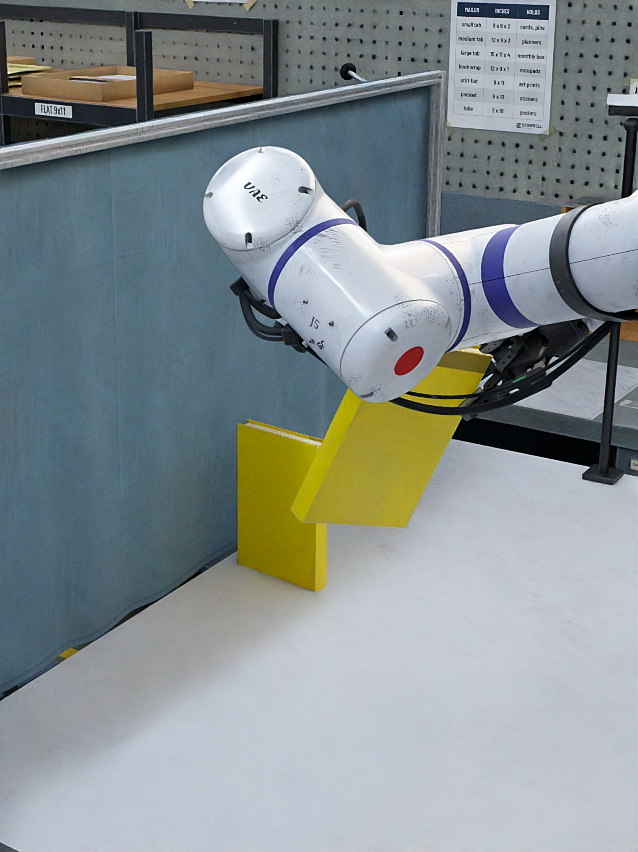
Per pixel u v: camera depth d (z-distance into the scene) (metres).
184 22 4.023
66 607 1.993
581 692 1.922
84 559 1.993
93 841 1.599
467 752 1.780
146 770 1.733
